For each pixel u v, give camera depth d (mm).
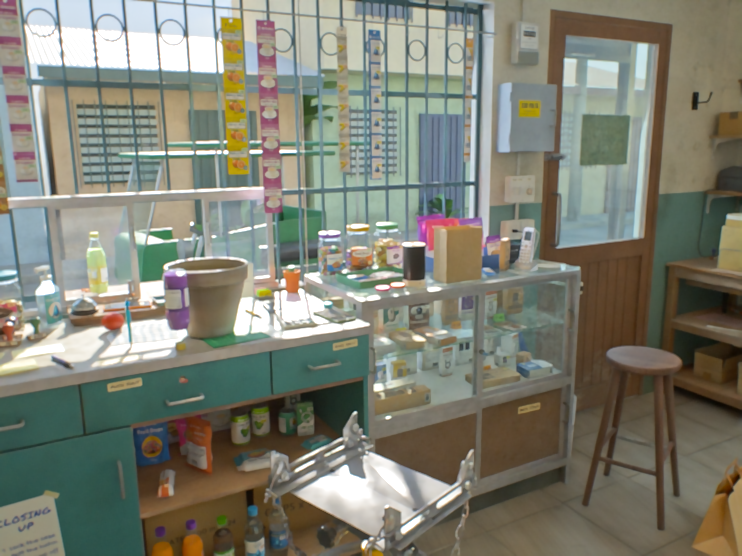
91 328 2017
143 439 2080
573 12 2997
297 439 2278
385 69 2657
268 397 1925
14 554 1629
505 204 3002
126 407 1702
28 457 1604
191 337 1912
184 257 4440
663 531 2452
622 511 2588
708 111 3613
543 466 2706
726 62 3614
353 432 1548
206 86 2326
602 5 3078
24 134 1927
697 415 3487
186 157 4605
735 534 2238
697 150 3626
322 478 1424
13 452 1585
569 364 2693
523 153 3001
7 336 1840
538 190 3088
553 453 2761
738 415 3481
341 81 2401
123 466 1726
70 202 2119
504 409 2568
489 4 2799
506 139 2844
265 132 2291
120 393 1688
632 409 3573
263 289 2406
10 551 1623
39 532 1649
